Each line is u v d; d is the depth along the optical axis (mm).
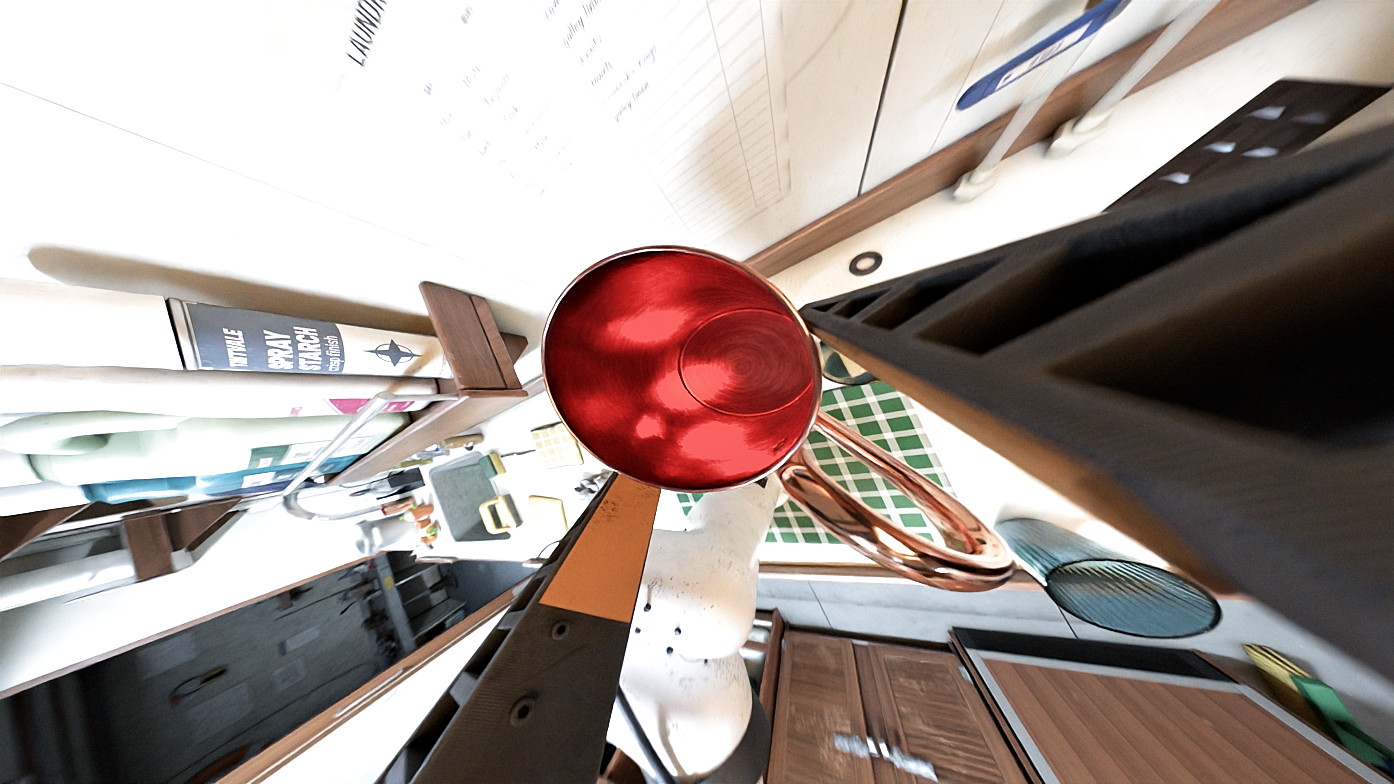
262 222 165
